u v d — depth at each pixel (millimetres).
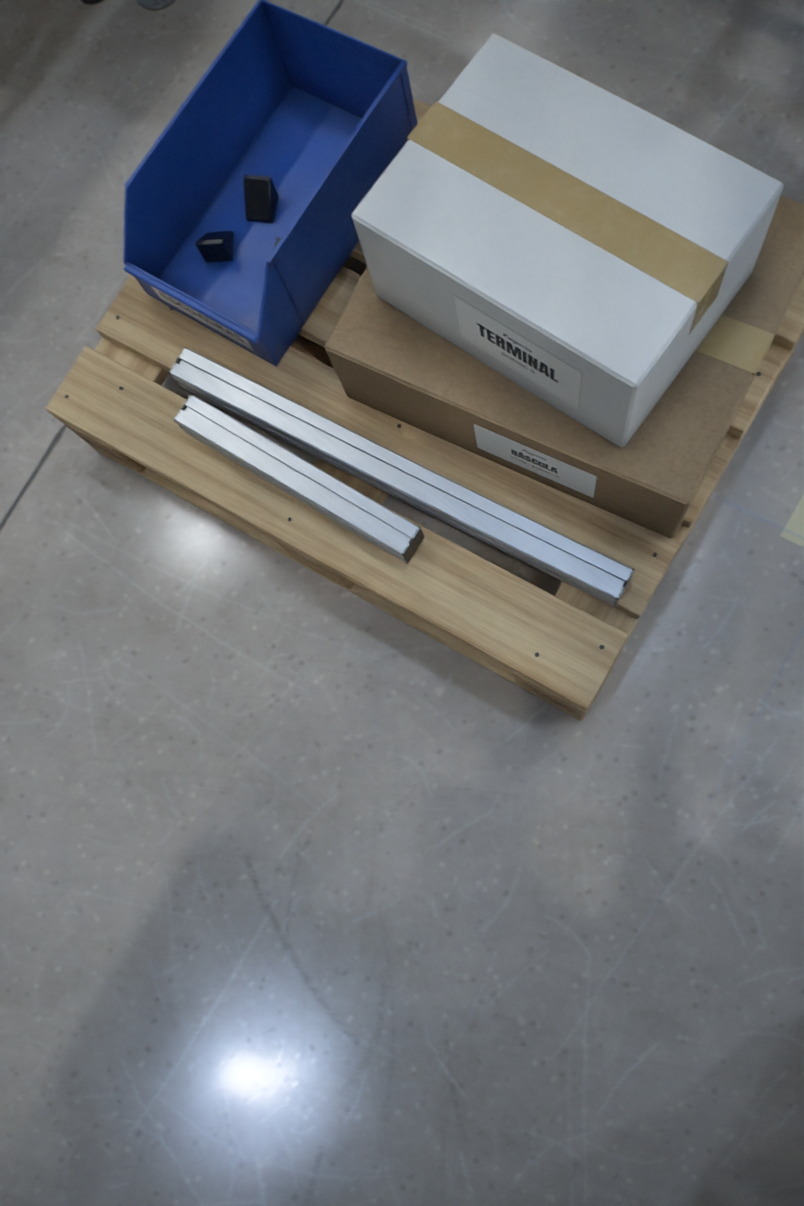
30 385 1437
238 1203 1180
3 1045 1257
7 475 1414
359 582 1158
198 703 1308
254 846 1260
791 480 1251
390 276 1006
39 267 1474
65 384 1265
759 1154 1109
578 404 978
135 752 1307
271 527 1187
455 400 1045
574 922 1186
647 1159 1125
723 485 1262
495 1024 1177
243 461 1168
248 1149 1190
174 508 1367
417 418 1147
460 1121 1162
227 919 1247
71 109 1523
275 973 1225
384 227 929
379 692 1275
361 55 1146
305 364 1222
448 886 1215
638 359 868
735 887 1168
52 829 1303
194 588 1340
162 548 1358
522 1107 1155
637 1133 1132
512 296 897
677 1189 1114
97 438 1249
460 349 1055
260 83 1238
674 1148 1123
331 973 1216
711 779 1195
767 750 1192
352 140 1102
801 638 1212
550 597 1121
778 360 1136
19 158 1519
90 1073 1235
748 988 1145
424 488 1131
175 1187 1193
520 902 1199
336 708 1279
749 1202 1101
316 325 1231
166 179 1183
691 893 1174
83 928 1271
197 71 1502
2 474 1416
